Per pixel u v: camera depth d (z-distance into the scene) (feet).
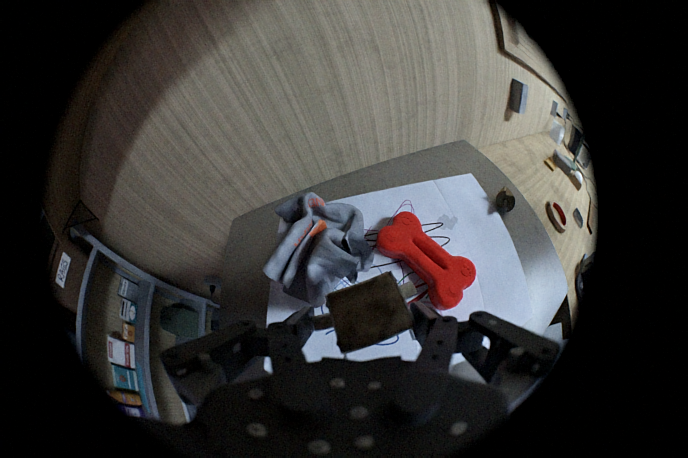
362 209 0.873
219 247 1.606
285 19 0.325
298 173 1.064
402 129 0.879
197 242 1.474
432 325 0.187
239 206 1.198
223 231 1.402
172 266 1.878
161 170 0.760
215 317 3.661
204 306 2.570
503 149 0.828
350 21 0.353
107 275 1.067
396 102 0.731
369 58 0.525
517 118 0.578
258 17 0.285
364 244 0.602
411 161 0.960
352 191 0.978
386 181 0.932
